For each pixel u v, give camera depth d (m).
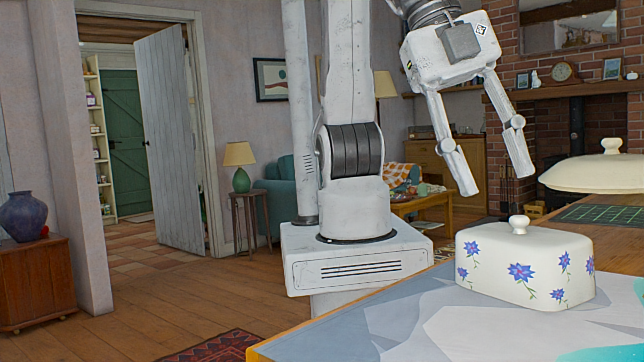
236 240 4.354
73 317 3.205
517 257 0.525
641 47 4.084
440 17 0.572
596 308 0.511
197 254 4.579
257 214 4.610
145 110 4.922
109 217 6.387
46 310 3.062
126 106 6.834
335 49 0.928
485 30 0.573
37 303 3.026
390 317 0.528
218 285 3.628
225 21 4.355
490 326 0.488
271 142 4.746
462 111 5.805
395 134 6.042
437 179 6.141
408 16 0.618
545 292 0.507
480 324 0.494
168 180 4.754
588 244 0.528
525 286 0.520
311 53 5.060
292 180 4.485
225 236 4.427
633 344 0.431
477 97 5.648
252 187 4.611
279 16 4.763
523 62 4.781
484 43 0.572
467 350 0.443
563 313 0.505
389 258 0.933
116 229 6.093
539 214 4.912
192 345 2.654
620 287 0.562
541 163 5.210
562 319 0.492
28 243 3.031
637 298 0.528
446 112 5.956
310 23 5.038
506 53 4.885
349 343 0.475
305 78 1.137
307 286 0.922
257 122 4.626
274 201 4.402
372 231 0.965
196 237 4.490
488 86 0.598
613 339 0.443
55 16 2.970
